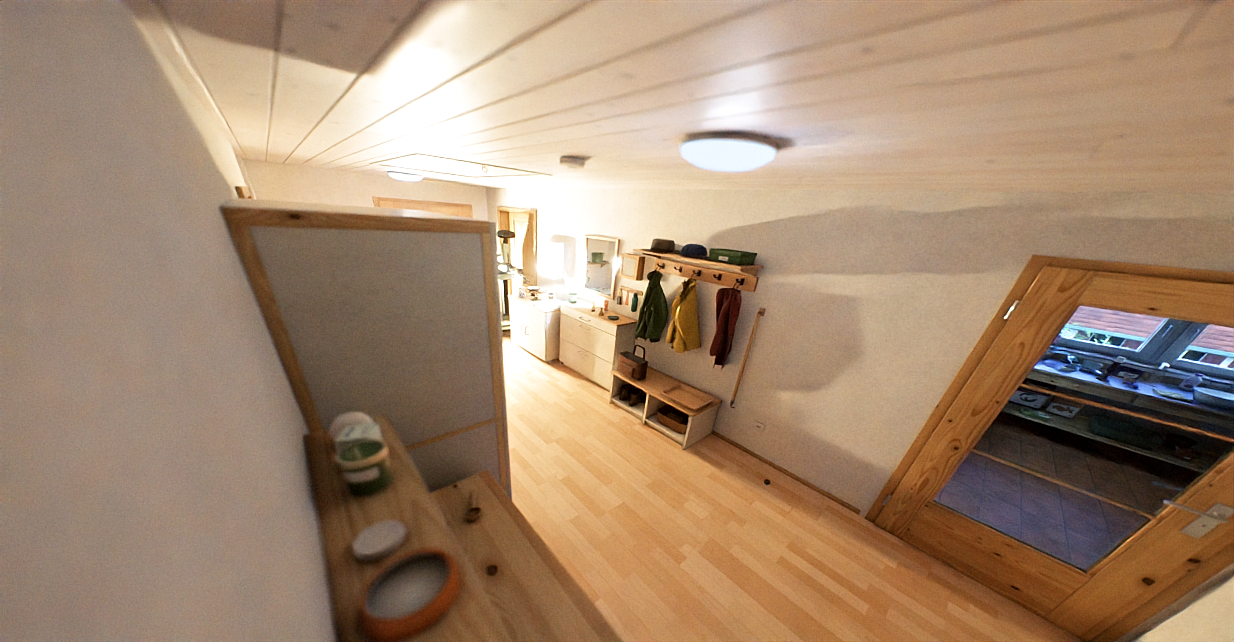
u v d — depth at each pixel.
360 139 1.509
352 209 1.126
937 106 0.604
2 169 0.149
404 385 1.162
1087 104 0.545
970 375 1.639
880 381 1.925
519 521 1.202
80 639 0.114
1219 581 1.289
